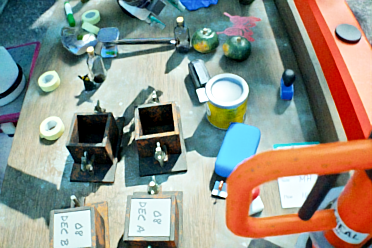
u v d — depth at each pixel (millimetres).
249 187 264
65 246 588
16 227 693
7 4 2794
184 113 848
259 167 254
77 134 770
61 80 946
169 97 881
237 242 653
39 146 818
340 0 1220
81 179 749
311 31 1241
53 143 821
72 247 586
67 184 752
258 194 655
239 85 784
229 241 655
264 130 803
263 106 845
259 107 844
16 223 699
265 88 878
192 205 707
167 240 587
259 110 838
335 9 1187
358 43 1075
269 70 914
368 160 248
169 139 729
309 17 1249
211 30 954
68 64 983
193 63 891
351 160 248
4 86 1037
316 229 354
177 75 924
